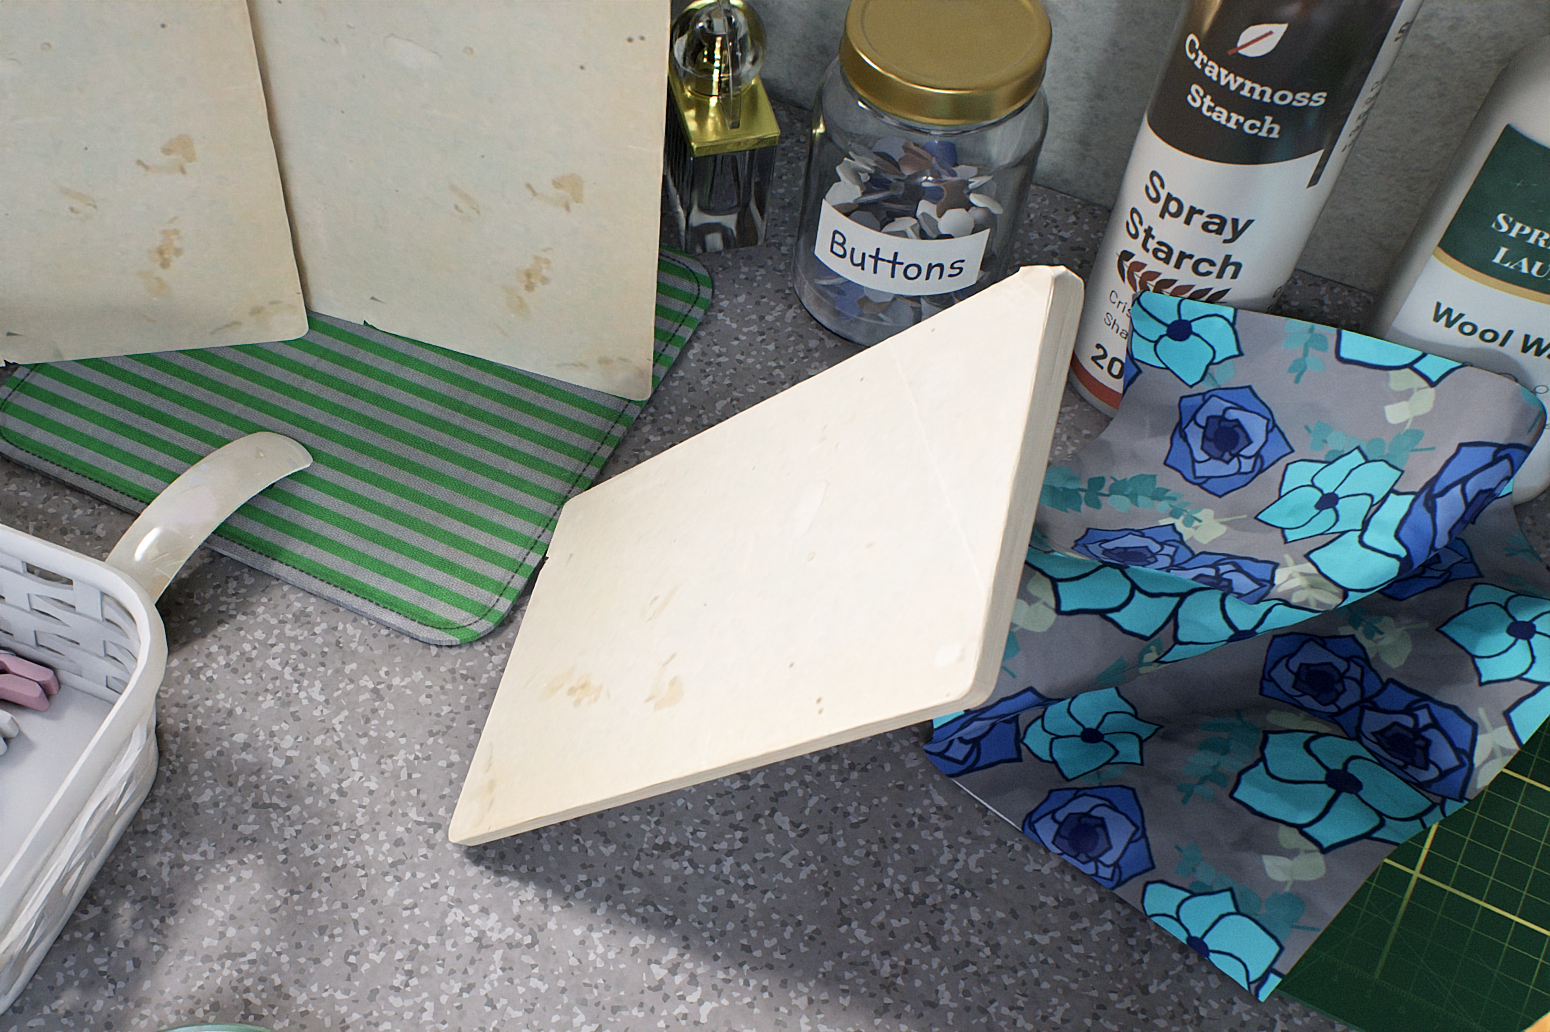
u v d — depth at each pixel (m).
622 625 0.545
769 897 0.555
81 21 0.547
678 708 0.494
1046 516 0.623
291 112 0.598
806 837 0.565
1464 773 0.562
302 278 0.670
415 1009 0.539
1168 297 0.593
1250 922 0.527
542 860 0.564
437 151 0.588
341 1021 0.538
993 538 0.423
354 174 0.612
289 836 0.571
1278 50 0.507
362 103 0.582
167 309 0.657
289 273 0.647
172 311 0.658
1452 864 0.550
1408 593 0.588
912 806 0.570
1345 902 0.519
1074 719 0.583
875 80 0.577
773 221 0.707
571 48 0.531
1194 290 0.588
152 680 0.525
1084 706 0.585
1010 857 0.559
